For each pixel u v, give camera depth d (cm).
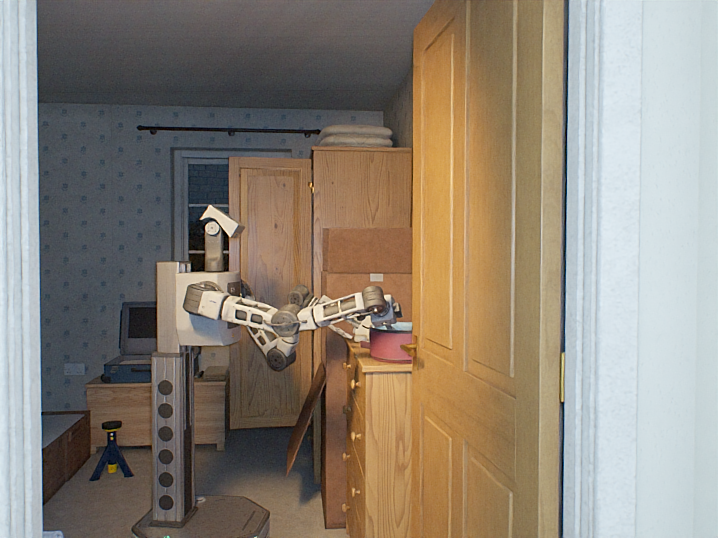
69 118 460.2
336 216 353.0
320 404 355.0
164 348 238.9
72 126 460.5
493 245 139.6
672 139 107.0
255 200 348.1
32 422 101.1
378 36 318.3
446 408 171.8
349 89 419.6
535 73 118.1
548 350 116.8
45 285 461.7
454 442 165.2
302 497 336.1
